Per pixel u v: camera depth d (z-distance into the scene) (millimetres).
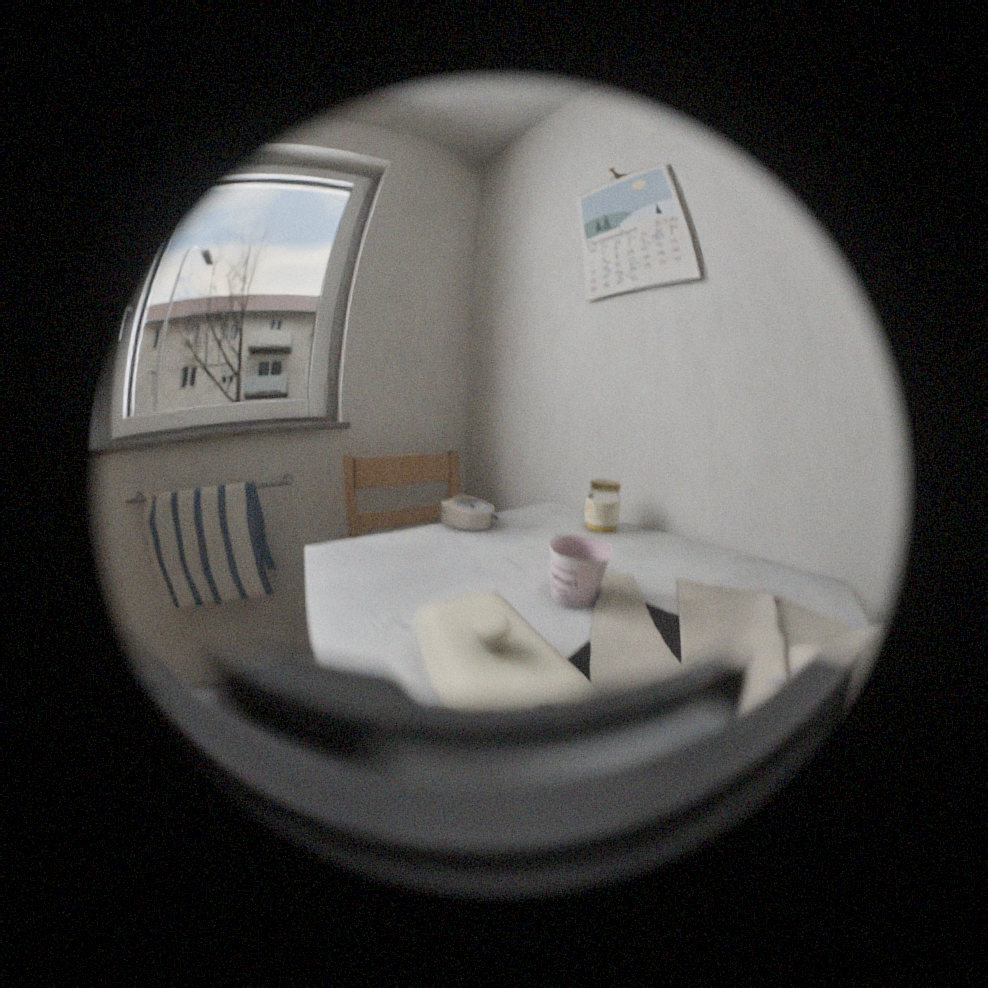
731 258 280
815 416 240
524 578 338
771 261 216
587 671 178
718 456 407
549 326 690
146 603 303
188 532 406
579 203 490
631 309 494
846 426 189
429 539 455
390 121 382
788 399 278
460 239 851
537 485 802
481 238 875
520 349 793
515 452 863
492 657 138
